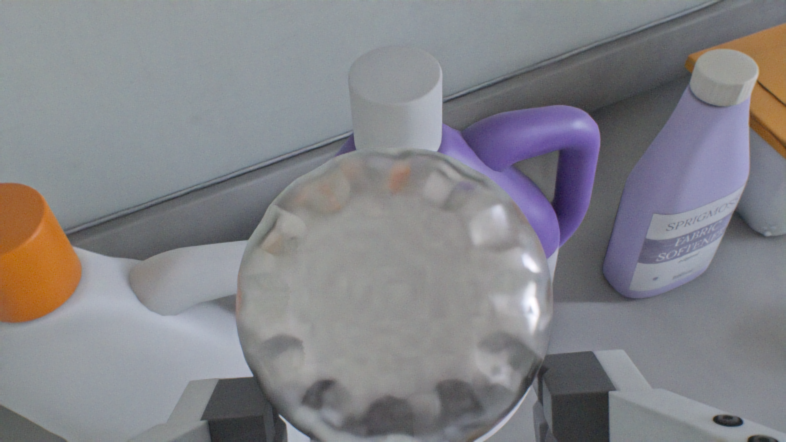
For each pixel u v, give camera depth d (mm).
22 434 595
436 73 399
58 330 381
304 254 103
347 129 679
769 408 576
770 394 583
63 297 374
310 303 102
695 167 535
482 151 453
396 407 100
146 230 640
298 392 102
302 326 102
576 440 118
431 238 102
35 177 580
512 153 457
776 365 598
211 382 130
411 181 104
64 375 394
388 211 103
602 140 760
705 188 551
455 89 703
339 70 630
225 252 410
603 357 126
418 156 107
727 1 772
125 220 632
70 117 557
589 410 117
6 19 491
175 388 424
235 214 670
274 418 129
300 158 667
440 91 401
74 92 545
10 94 526
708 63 503
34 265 350
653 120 773
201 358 423
